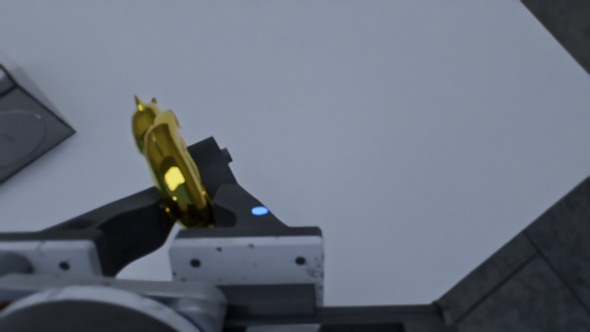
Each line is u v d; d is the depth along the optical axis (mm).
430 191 329
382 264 308
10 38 332
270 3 366
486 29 381
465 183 334
